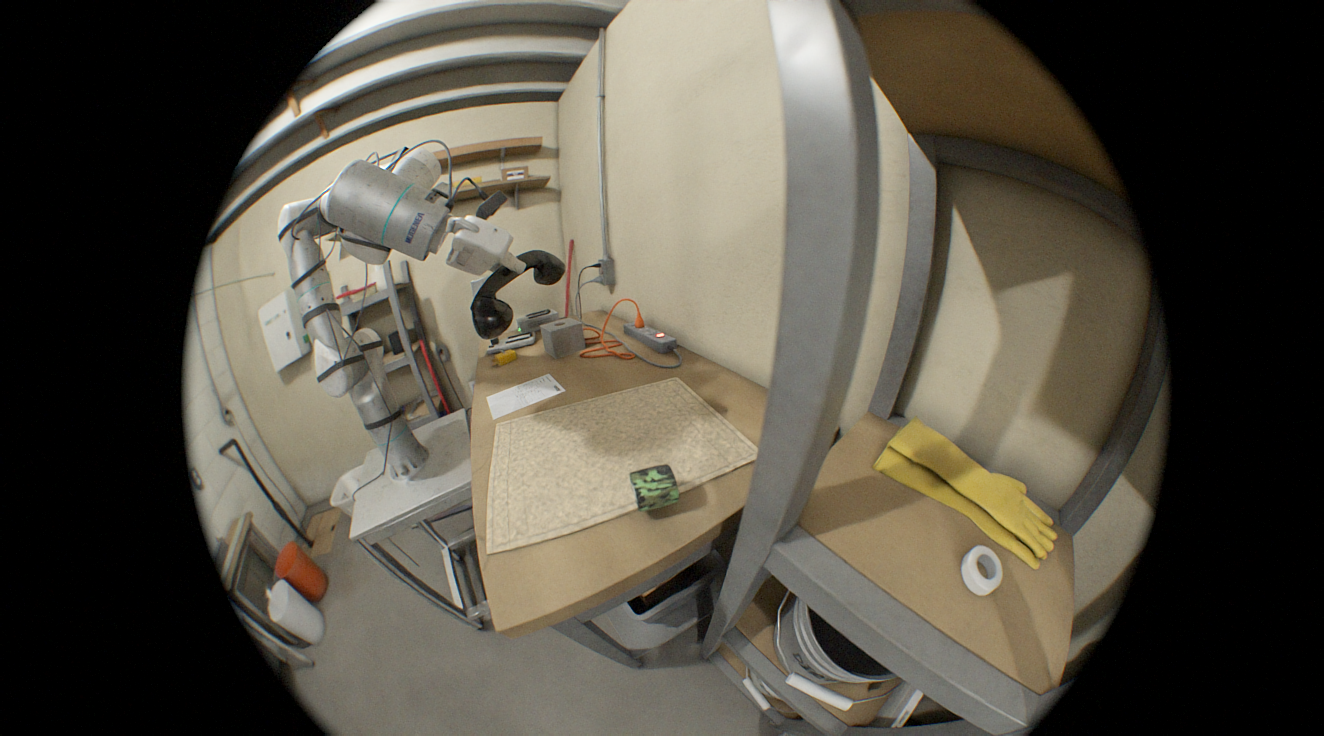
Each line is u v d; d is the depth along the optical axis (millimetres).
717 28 260
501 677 534
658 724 470
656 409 531
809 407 140
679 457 416
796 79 67
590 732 416
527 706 457
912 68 60
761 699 395
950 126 106
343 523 865
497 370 732
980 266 193
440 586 805
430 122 686
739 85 334
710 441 446
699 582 677
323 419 895
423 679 380
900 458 270
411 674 369
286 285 451
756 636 412
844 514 224
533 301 1662
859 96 58
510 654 633
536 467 393
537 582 238
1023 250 130
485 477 371
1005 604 79
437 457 625
